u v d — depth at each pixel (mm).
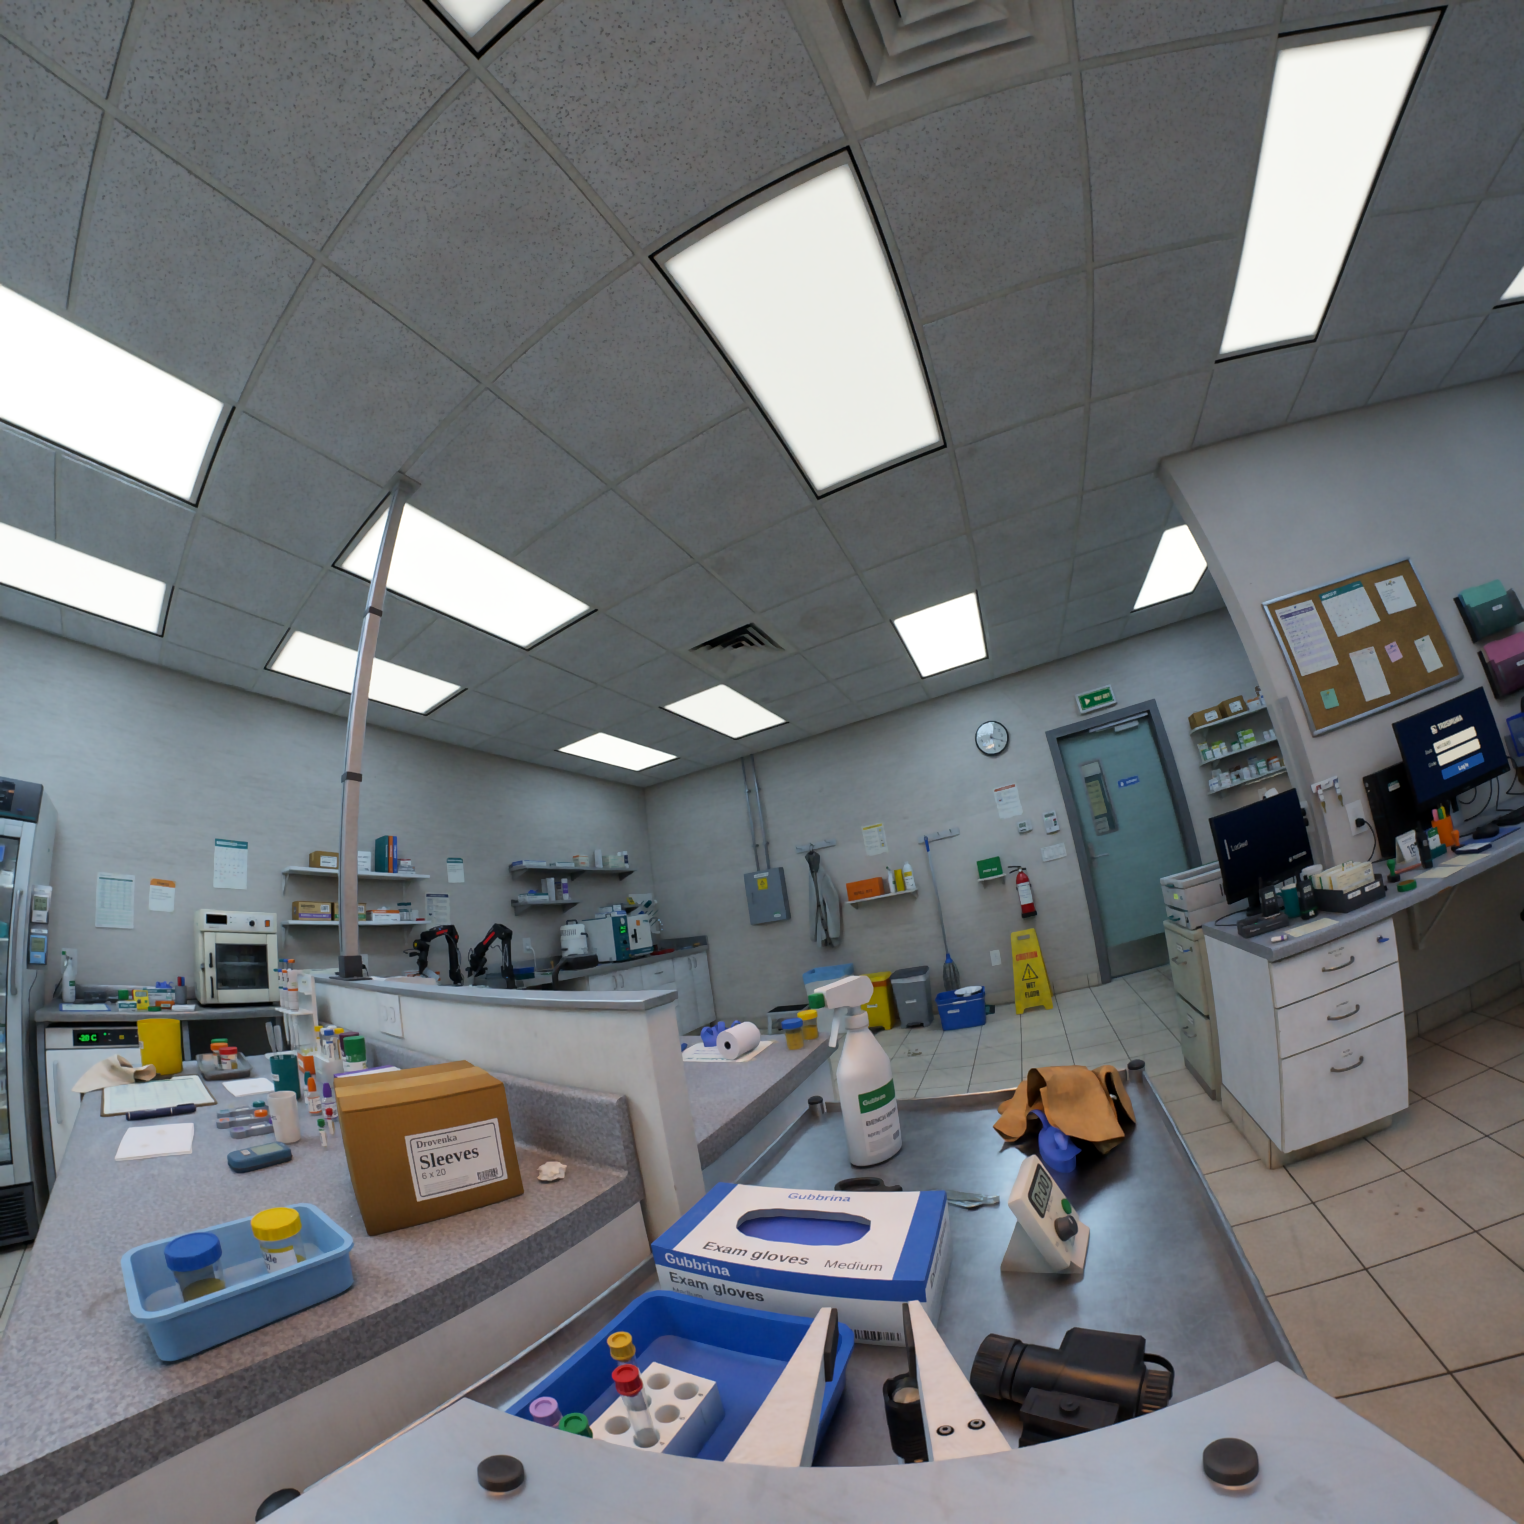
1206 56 408
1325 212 647
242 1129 461
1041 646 3848
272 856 2322
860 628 3188
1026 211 924
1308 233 734
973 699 4483
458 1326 260
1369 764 1271
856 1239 326
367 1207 327
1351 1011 823
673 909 5509
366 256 772
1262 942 1059
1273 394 1409
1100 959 3542
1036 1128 497
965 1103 636
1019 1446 125
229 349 792
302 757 2647
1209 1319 154
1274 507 1588
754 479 1886
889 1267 266
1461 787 915
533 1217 402
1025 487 2071
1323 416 1457
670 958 4655
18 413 502
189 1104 477
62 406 589
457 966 3100
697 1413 172
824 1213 364
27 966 761
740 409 1565
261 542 1466
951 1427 51
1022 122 690
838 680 3922
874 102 685
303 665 2325
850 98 678
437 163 640
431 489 1564
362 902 2798
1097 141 694
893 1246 290
